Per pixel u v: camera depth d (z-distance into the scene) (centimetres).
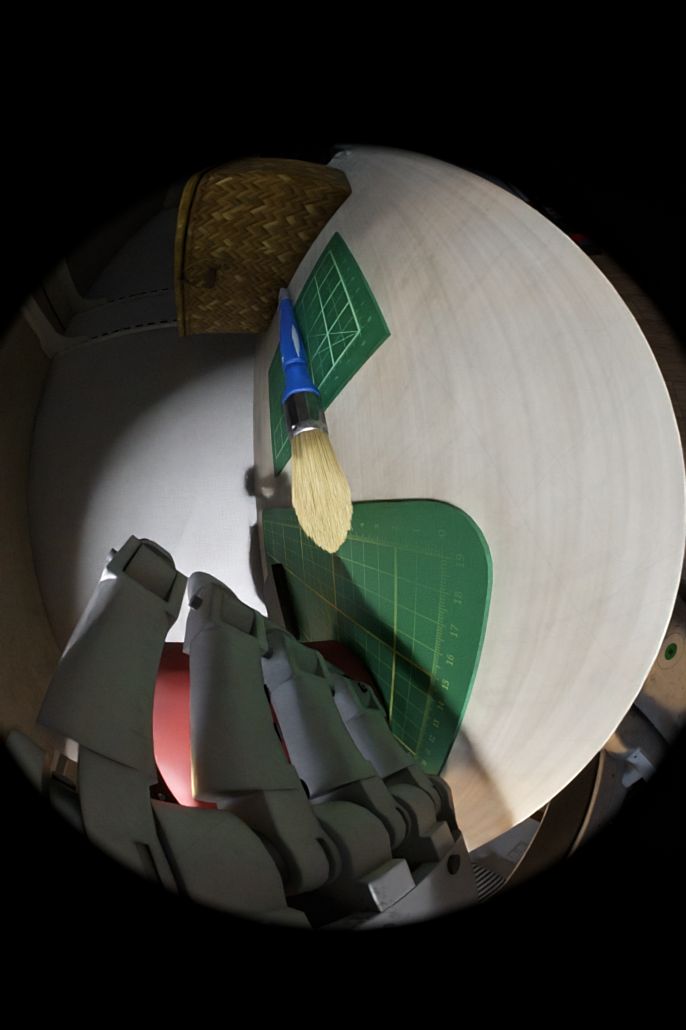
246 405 35.6
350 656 11.0
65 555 23.0
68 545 23.3
